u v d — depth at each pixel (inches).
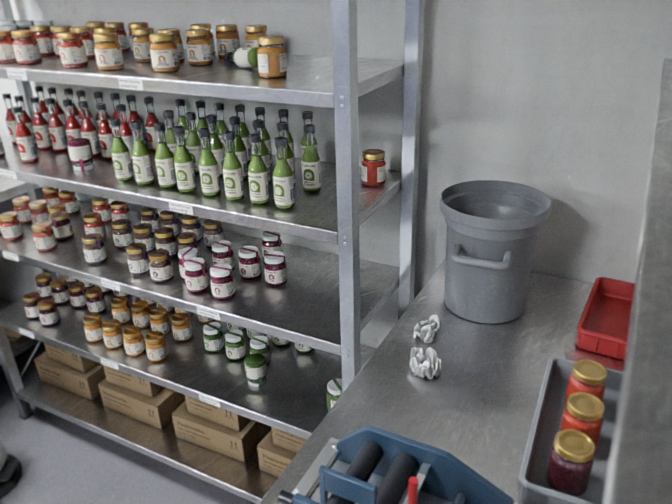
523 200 54.22
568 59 52.49
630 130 52.52
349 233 50.05
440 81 58.64
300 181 62.53
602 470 37.38
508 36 54.01
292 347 77.27
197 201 58.07
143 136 74.57
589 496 35.61
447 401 43.85
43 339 81.42
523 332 51.60
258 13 64.86
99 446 89.04
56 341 80.00
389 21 58.53
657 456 9.91
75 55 59.76
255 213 54.91
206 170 57.79
